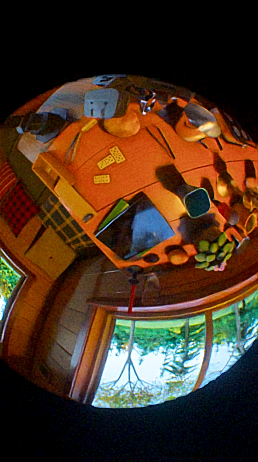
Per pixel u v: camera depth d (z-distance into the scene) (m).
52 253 0.826
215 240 0.208
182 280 0.402
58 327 0.511
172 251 0.368
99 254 0.998
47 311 0.694
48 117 0.101
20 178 0.510
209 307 0.279
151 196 0.278
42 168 0.241
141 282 0.527
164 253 0.418
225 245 0.184
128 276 0.597
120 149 0.201
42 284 0.775
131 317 0.503
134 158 0.214
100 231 0.379
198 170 0.185
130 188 0.275
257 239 0.188
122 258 0.456
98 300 0.529
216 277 0.298
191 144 0.140
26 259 0.708
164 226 0.311
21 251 0.679
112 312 0.549
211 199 0.224
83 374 0.186
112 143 0.191
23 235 0.728
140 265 0.503
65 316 0.581
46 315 0.662
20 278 0.652
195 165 0.179
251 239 0.227
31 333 0.420
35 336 0.433
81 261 1.102
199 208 0.195
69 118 0.161
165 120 0.112
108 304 0.476
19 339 0.268
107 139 0.183
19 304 0.476
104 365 0.283
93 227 0.399
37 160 0.192
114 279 0.650
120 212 0.319
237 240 0.195
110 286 0.621
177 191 0.230
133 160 0.218
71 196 0.274
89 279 0.786
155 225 0.316
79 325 0.475
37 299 0.665
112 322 0.528
